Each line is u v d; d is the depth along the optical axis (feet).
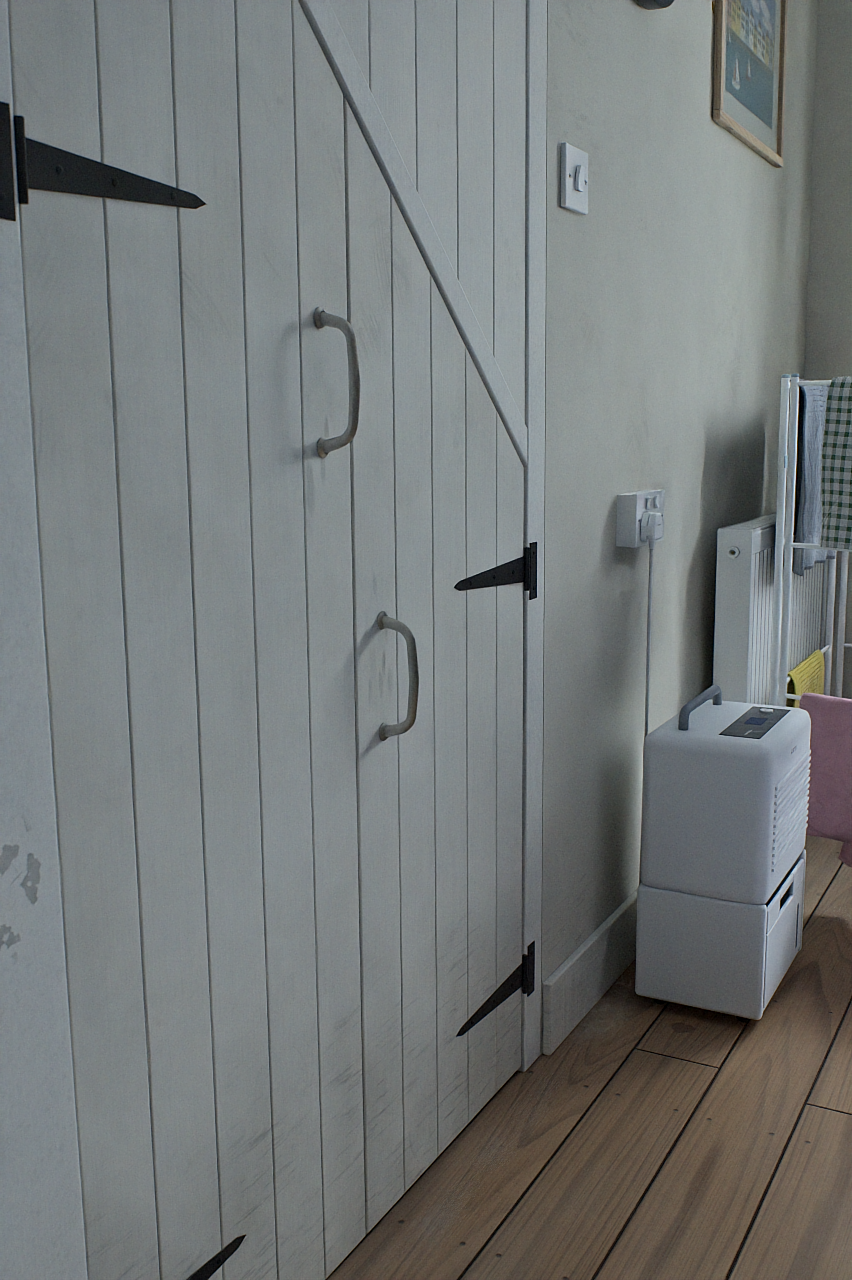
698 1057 6.213
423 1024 5.098
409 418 4.626
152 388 3.373
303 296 3.966
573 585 6.168
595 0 5.875
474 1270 4.656
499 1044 5.811
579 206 5.807
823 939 7.611
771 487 9.715
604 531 6.499
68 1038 3.250
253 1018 4.017
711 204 7.765
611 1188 5.152
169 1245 3.712
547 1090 5.922
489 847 5.545
